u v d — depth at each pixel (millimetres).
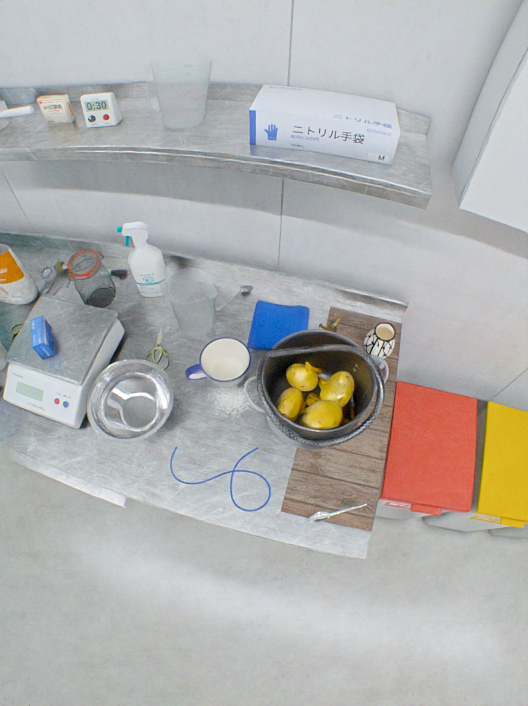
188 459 905
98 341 925
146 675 1280
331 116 534
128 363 930
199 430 940
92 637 1344
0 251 984
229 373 1001
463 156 616
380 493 1196
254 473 888
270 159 579
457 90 550
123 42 605
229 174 886
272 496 867
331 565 1544
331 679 1290
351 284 1127
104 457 899
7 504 1607
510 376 1286
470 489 1138
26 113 658
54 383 898
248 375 1013
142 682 1264
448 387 1477
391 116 548
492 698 1227
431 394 1301
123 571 1504
